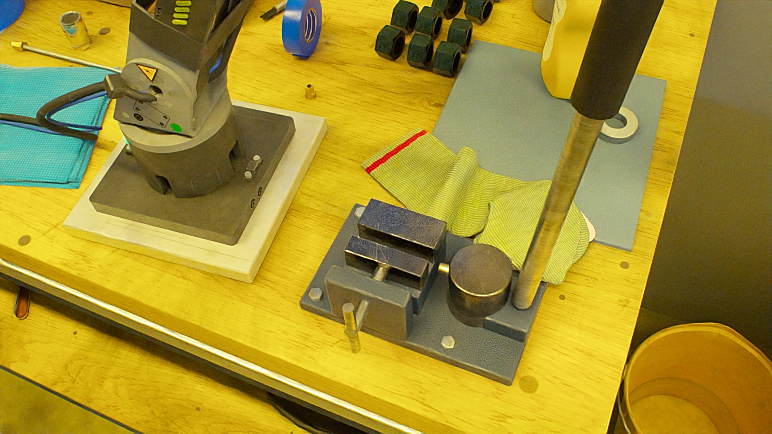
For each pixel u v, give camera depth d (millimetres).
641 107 696
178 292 604
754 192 1061
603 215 623
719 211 1121
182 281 610
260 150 650
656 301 1371
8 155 699
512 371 535
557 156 665
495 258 537
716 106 972
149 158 583
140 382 1359
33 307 1469
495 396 536
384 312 528
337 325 578
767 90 919
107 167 668
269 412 1311
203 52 482
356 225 621
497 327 545
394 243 560
